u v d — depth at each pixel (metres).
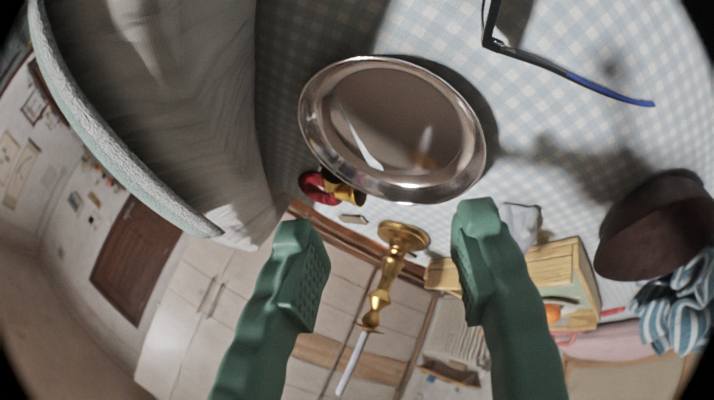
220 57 0.101
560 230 0.209
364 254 2.205
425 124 0.182
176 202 0.134
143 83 0.070
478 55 0.118
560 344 0.419
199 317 1.532
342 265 2.118
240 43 0.118
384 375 1.878
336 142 0.247
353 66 0.160
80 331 1.104
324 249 0.102
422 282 2.296
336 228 2.182
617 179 0.117
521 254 0.064
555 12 0.069
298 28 0.146
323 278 0.099
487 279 0.060
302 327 0.078
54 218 1.391
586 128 0.110
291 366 1.652
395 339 2.045
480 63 0.122
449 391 1.391
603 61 0.069
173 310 1.463
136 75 0.065
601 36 0.058
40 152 0.952
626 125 0.084
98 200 1.850
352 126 0.219
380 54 0.146
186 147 0.121
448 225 0.306
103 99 0.064
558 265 0.205
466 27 0.106
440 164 0.214
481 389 1.159
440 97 0.156
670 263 0.077
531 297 0.051
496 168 0.189
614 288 0.237
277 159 0.337
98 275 1.592
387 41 0.136
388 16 0.121
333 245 2.152
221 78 0.113
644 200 0.081
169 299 1.481
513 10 0.083
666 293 0.110
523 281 0.056
